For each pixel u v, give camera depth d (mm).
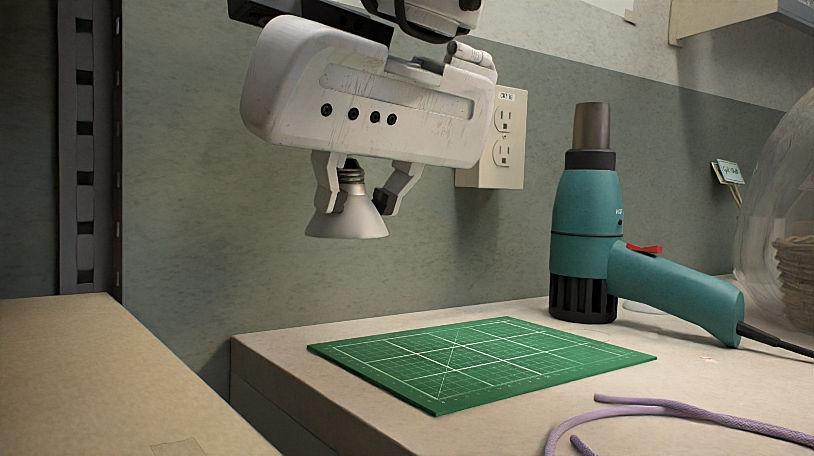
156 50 478
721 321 534
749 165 1112
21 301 410
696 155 995
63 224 439
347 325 579
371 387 401
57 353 291
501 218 728
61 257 440
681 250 988
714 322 540
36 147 434
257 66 344
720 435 341
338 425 368
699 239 1021
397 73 372
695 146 991
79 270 456
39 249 440
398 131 401
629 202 889
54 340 315
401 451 312
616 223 618
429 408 358
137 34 469
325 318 589
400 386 396
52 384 248
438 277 674
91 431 203
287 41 329
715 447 324
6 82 421
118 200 440
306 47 323
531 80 743
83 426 207
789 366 489
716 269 1064
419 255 655
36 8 429
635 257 598
